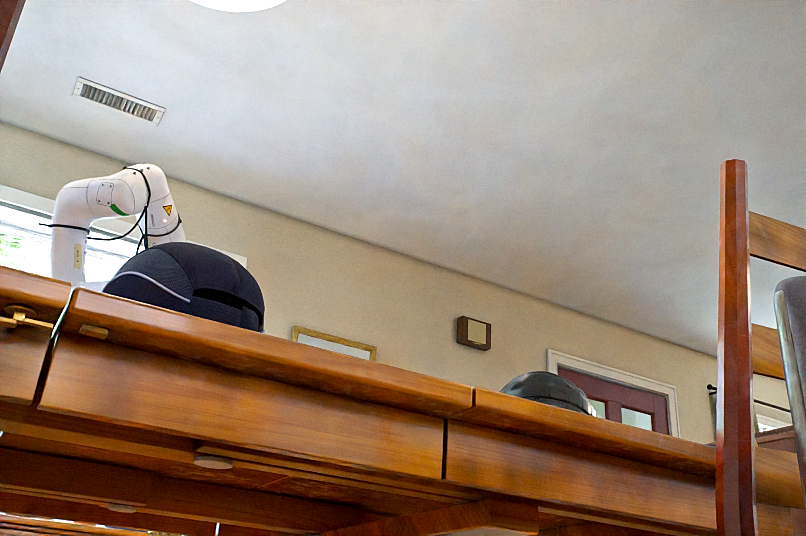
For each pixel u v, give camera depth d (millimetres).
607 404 4688
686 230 3855
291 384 860
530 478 986
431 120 3184
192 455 949
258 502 1486
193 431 785
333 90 3050
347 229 4057
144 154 3538
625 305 4701
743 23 2606
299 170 3580
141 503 1342
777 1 2513
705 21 2609
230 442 809
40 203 3243
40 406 724
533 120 3143
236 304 956
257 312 925
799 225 3748
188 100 3162
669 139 3202
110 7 2718
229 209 3806
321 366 820
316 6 2654
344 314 3935
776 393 5601
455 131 3241
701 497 1135
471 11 2632
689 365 5206
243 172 3624
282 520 1498
